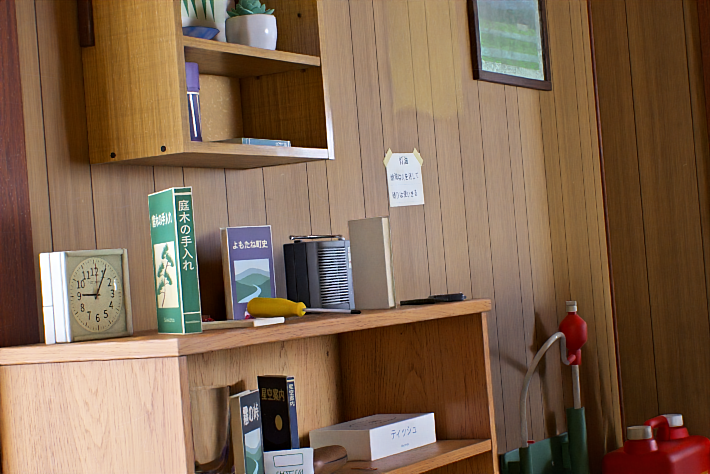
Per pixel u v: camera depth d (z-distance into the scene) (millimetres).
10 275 2118
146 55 2240
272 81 2611
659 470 3653
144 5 2240
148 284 2394
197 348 1949
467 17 3478
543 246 3750
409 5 3235
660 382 4063
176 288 2037
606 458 3723
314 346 2761
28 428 2047
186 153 2242
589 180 4049
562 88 3937
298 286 2562
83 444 2002
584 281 3963
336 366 2822
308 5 2574
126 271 2141
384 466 2430
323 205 2869
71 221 2249
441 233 3280
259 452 2207
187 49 2268
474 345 2702
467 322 2708
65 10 2275
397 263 3100
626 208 4099
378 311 2412
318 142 2570
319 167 2867
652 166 4063
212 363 2488
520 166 3668
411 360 2763
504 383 3494
